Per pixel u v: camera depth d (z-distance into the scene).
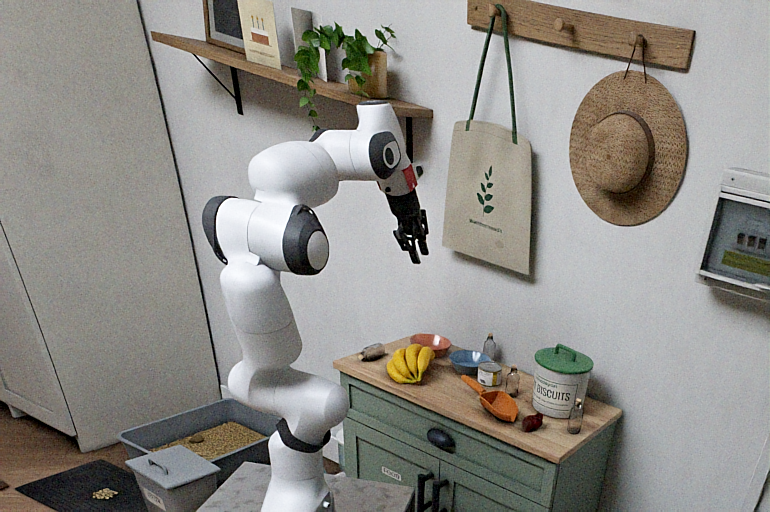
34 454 2.622
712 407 1.929
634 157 1.643
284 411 1.401
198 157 2.513
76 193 2.343
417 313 2.325
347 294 2.449
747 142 1.604
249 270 1.205
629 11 1.616
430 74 1.927
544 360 1.865
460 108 1.924
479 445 1.896
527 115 1.836
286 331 1.286
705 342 1.856
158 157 2.511
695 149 1.664
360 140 1.455
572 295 1.997
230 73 2.276
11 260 2.266
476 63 1.848
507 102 1.849
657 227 1.787
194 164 2.539
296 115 2.217
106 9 2.257
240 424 2.973
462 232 2.032
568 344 2.076
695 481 2.064
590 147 1.681
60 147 2.268
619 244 1.858
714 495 2.052
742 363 1.830
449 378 2.046
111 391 2.667
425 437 1.991
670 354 1.922
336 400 1.398
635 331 1.945
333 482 1.761
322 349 2.644
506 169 1.873
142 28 2.350
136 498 2.484
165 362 2.802
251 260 1.217
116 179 2.424
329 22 2.018
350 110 2.108
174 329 2.782
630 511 2.240
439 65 1.903
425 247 1.755
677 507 2.139
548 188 1.892
